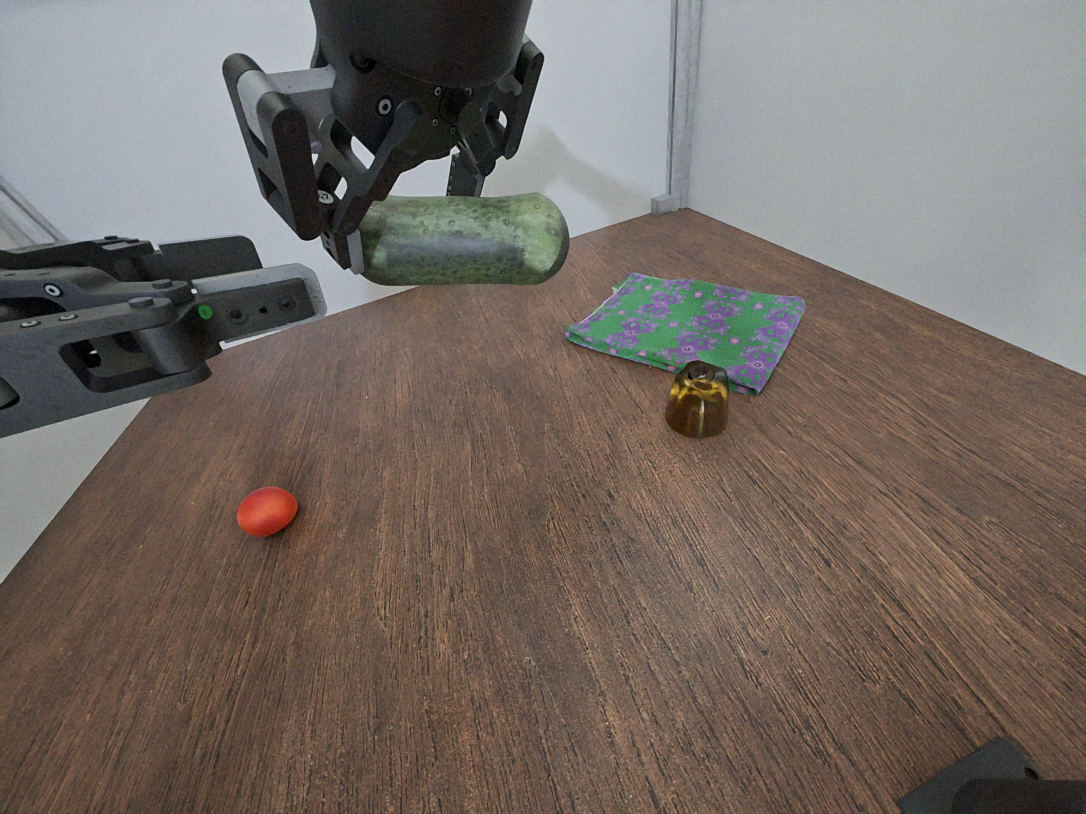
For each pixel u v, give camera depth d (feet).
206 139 2.007
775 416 1.330
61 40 1.658
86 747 0.989
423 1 0.333
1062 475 0.998
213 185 2.137
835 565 0.956
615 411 1.503
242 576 1.287
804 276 1.926
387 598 1.130
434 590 1.119
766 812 0.686
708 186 2.621
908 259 1.583
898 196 1.539
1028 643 0.776
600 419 1.487
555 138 2.483
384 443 1.638
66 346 0.312
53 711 1.075
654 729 0.801
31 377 0.287
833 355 1.486
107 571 1.422
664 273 2.239
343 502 1.440
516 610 1.033
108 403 0.324
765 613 0.913
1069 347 1.212
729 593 0.959
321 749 0.890
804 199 1.953
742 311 1.762
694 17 2.172
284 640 1.098
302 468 1.627
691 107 2.479
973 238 1.355
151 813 0.860
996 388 1.231
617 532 1.137
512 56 0.429
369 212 0.679
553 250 0.722
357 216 0.568
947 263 1.456
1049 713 0.700
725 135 2.315
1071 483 0.979
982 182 1.280
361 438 1.694
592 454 1.370
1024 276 1.259
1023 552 0.893
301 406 1.981
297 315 0.456
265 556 1.329
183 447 1.925
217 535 1.445
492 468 1.416
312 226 0.521
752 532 1.058
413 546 1.241
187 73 1.836
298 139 0.409
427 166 2.379
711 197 2.630
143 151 1.965
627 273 2.332
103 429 2.065
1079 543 0.882
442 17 0.346
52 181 1.934
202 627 1.178
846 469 1.135
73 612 1.315
